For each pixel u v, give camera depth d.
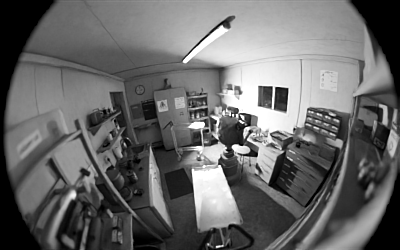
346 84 0.638
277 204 1.488
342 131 0.858
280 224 1.146
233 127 1.680
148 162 1.524
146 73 2.677
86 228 0.414
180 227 1.369
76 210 0.401
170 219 1.415
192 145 3.744
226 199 0.908
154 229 1.046
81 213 0.384
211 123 4.245
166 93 2.877
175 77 3.210
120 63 1.272
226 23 0.665
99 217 0.407
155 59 1.600
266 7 0.378
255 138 2.125
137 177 1.234
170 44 1.093
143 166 1.439
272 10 0.391
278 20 0.493
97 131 1.156
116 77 1.973
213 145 3.627
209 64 2.709
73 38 0.264
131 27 0.529
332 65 0.745
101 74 1.257
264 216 1.359
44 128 0.180
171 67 2.555
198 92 3.652
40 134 0.153
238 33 0.882
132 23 0.483
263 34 0.820
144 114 3.241
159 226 1.051
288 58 1.387
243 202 1.692
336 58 0.619
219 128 1.883
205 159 2.986
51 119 0.231
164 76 3.077
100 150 1.057
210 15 0.570
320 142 1.261
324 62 0.849
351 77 0.519
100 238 0.289
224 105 3.919
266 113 2.325
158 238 0.985
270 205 1.512
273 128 2.230
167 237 1.201
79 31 0.250
